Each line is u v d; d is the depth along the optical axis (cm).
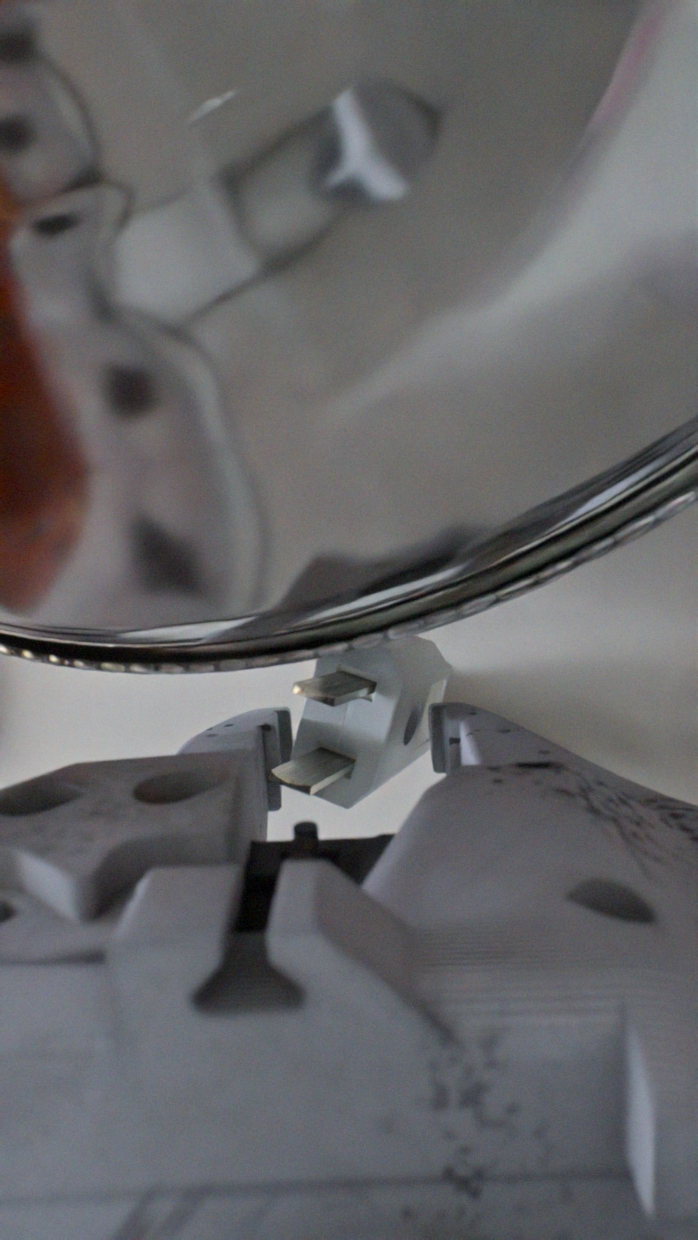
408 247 7.8
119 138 7.5
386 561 8.7
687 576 14.2
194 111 7.3
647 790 8.5
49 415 9.5
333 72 7.0
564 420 7.9
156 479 9.3
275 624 9.4
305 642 10.5
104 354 8.9
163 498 9.3
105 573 9.9
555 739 15.1
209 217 7.8
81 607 10.1
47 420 9.5
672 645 14.3
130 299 8.4
